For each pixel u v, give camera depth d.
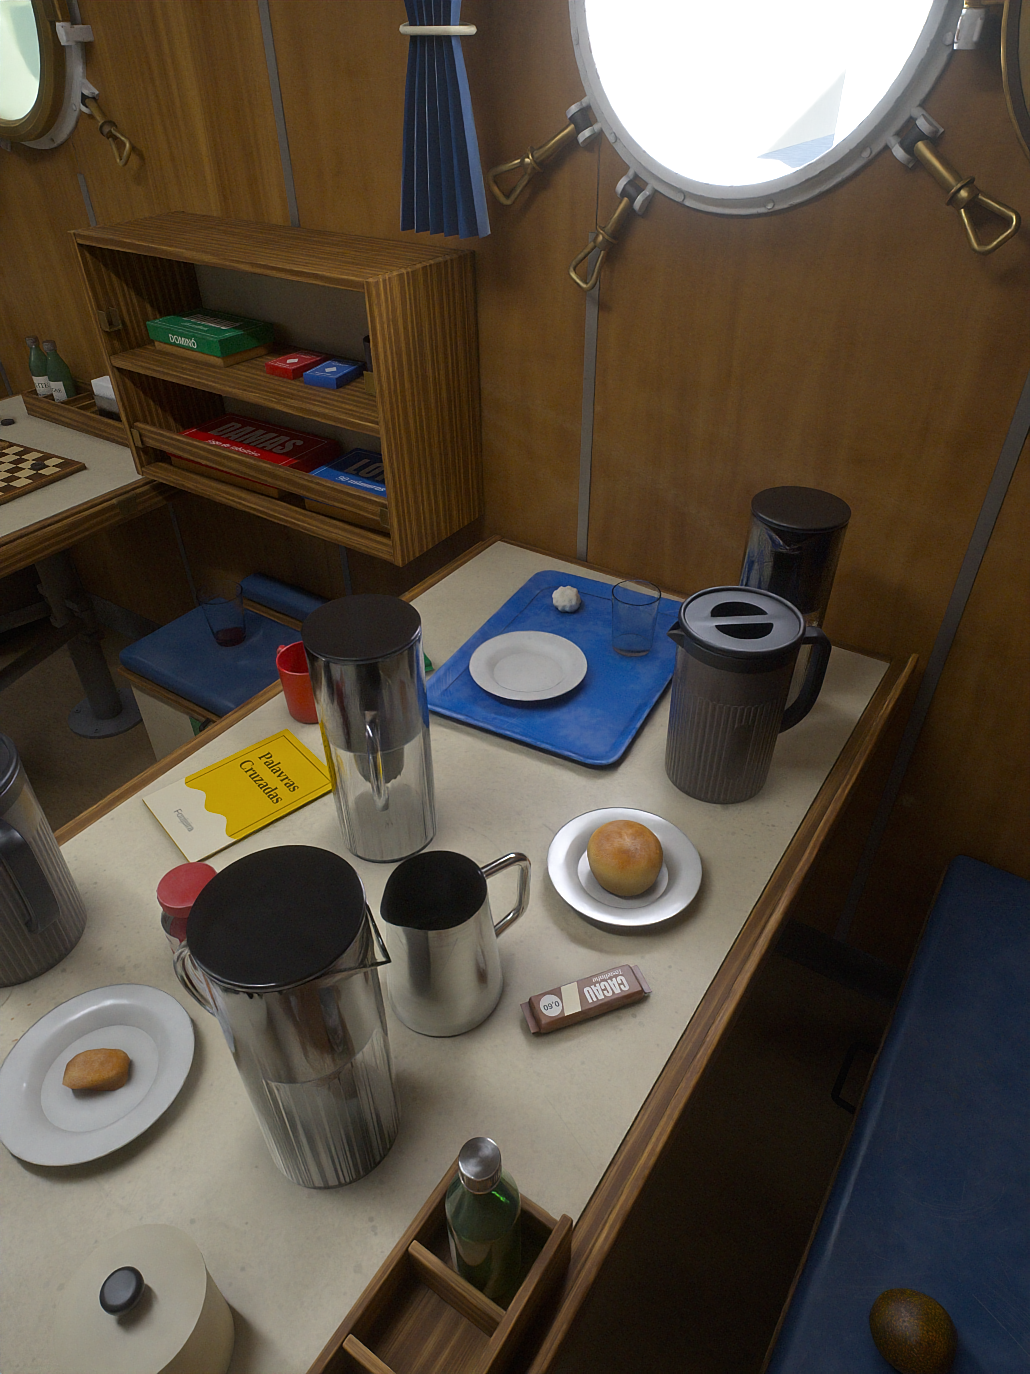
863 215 1.036
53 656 2.628
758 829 1.026
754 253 1.126
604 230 1.191
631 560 1.487
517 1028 0.827
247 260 1.305
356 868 0.985
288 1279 0.663
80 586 2.740
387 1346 0.623
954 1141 1.032
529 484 1.528
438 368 1.369
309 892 0.595
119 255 1.577
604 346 1.311
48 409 2.078
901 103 0.951
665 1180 1.426
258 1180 0.720
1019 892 1.324
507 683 1.239
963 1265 0.930
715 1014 0.837
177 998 0.856
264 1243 0.683
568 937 0.908
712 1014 0.837
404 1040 0.818
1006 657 1.211
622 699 1.220
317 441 1.713
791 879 0.923
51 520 1.687
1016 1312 0.896
